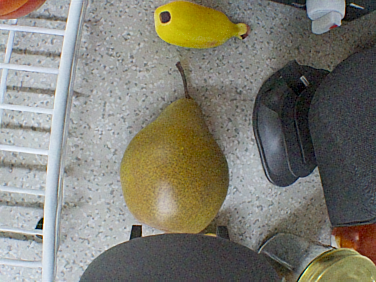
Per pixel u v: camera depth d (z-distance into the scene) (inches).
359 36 13.79
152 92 11.49
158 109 11.54
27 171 10.43
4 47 10.20
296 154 11.39
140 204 8.99
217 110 12.08
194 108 10.63
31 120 10.46
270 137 12.23
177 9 9.34
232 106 12.22
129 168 9.14
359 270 9.06
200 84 11.92
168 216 8.80
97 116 11.02
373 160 7.43
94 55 10.99
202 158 9.01
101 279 3.95
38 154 10.52
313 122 9.14
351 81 8.68
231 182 12.21
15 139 10.32
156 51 11.52
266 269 4.41
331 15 9.83
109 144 11.12
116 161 11.18
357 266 9.04
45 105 10.58
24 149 9.56
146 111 11.44
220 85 12.11
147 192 8.81
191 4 9.83
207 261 4.06
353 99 8.37
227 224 12.17
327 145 8.55
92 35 10.96
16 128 10.33
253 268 4.22
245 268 4.14
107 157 11.11
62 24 10.70
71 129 10.80
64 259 10.70
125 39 11.25
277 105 11.71
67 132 9.91
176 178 8.65
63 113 6.34
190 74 11.83
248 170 12.38
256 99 12.32
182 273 3.81
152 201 8.79
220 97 12.11
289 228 12.83
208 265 3.99
